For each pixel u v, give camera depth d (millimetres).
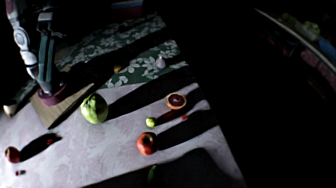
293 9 4198
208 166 393
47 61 223
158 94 564
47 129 394
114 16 1023
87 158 363
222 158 412
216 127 487
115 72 617
